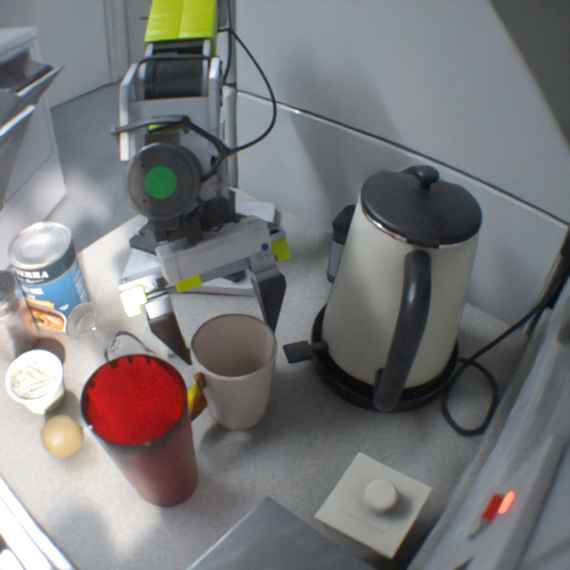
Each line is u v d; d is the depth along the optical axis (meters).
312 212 0.781
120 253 0.702
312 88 0.647
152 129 0.403
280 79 0.672
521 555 0.133
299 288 0.662
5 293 0.500
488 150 0.533
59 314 0.567
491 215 0.578
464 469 0.456
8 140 1.459
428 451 0.485
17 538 0.380
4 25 2.677
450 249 0.404
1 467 0.436
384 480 0.354
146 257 0.674
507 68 0.459
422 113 0.564
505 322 0.647
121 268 0.679
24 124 1.524
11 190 1.929
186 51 0.444
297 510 0.436
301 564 0.265
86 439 0.478
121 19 3.415
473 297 0.664
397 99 0.576
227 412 0.471
